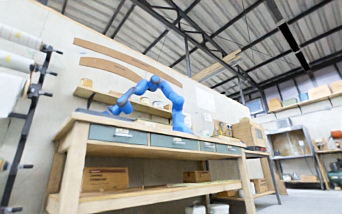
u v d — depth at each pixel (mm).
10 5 1448
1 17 1376
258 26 4040
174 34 4448
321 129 4618
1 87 930
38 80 1317
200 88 3162
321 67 4924
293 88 5448
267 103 5985
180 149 1303
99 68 1845
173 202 1963
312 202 2639
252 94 6496
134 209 1631
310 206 2365
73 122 901
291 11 3692
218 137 1797
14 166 967
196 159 2127
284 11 3670
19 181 1156
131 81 2100
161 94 2393
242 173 1910
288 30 3295
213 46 4723
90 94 1575
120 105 1385
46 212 1120
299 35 4256
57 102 1466
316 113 4778
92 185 1140
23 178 1174
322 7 3551
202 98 3092
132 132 1059
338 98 4482
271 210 2223
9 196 1022
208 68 4705
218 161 2829
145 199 1059
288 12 3745
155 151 1260
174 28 3273
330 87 4734
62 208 714
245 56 4958
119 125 989
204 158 2026
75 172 787
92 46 1870
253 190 2293
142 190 1122
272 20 3875
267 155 2791
